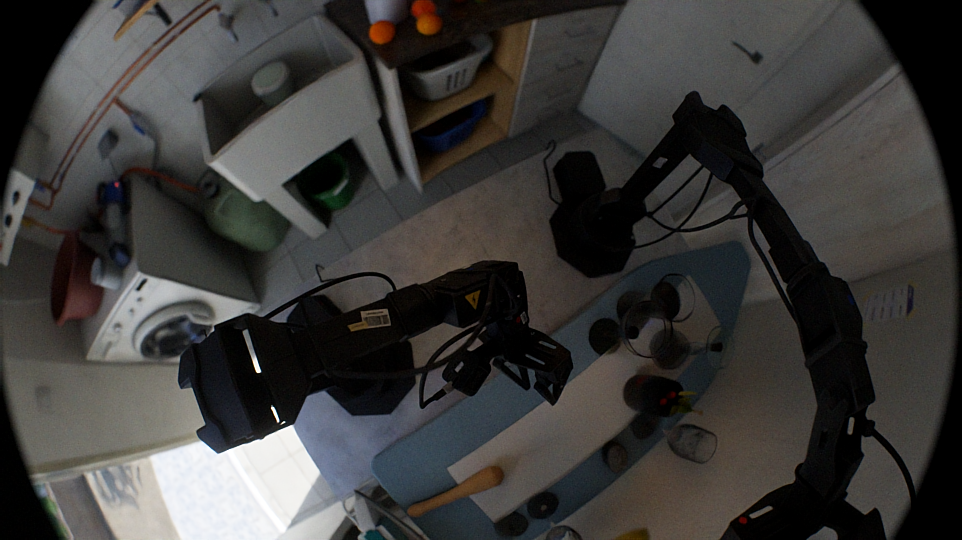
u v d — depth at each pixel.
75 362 0.494
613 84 1.376
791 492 0.126
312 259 1.519
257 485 1.297
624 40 1.085
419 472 0.571
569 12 0.841
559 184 0.713
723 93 0.970
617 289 0.647
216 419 0.195
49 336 0.371
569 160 0.676
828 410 0.110
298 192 1.307
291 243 1.528
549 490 0.573
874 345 0.240
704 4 0.654
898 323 0.193
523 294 0.378
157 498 1.177
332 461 0.599
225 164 0.707
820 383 0.126
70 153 0.347
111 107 0.420
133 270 0.628
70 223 0.508
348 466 0.599
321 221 1.488
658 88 1.213
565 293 0.681
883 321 0.238
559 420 0.597
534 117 1.510
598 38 1.074
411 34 0.731
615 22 1.019
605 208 0.567
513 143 1.672
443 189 1.607
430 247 0.685
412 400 0.631
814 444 0.114
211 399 0.197
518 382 0.490
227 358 0.200
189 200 1.105
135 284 0.646
